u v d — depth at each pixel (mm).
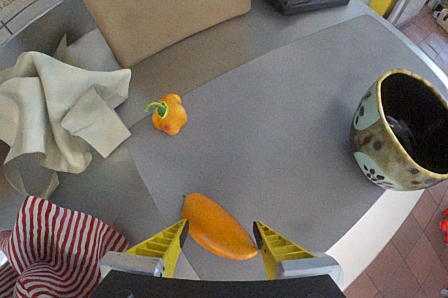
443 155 159
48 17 255
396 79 181
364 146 174
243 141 237
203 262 191
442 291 803
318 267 84
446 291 775
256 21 325
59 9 259
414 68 290
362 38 312
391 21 1574
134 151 235
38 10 242
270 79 270
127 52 262
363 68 282
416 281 869
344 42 304
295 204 211
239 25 321
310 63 283
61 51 276
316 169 224
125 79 251
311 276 75
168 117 216
